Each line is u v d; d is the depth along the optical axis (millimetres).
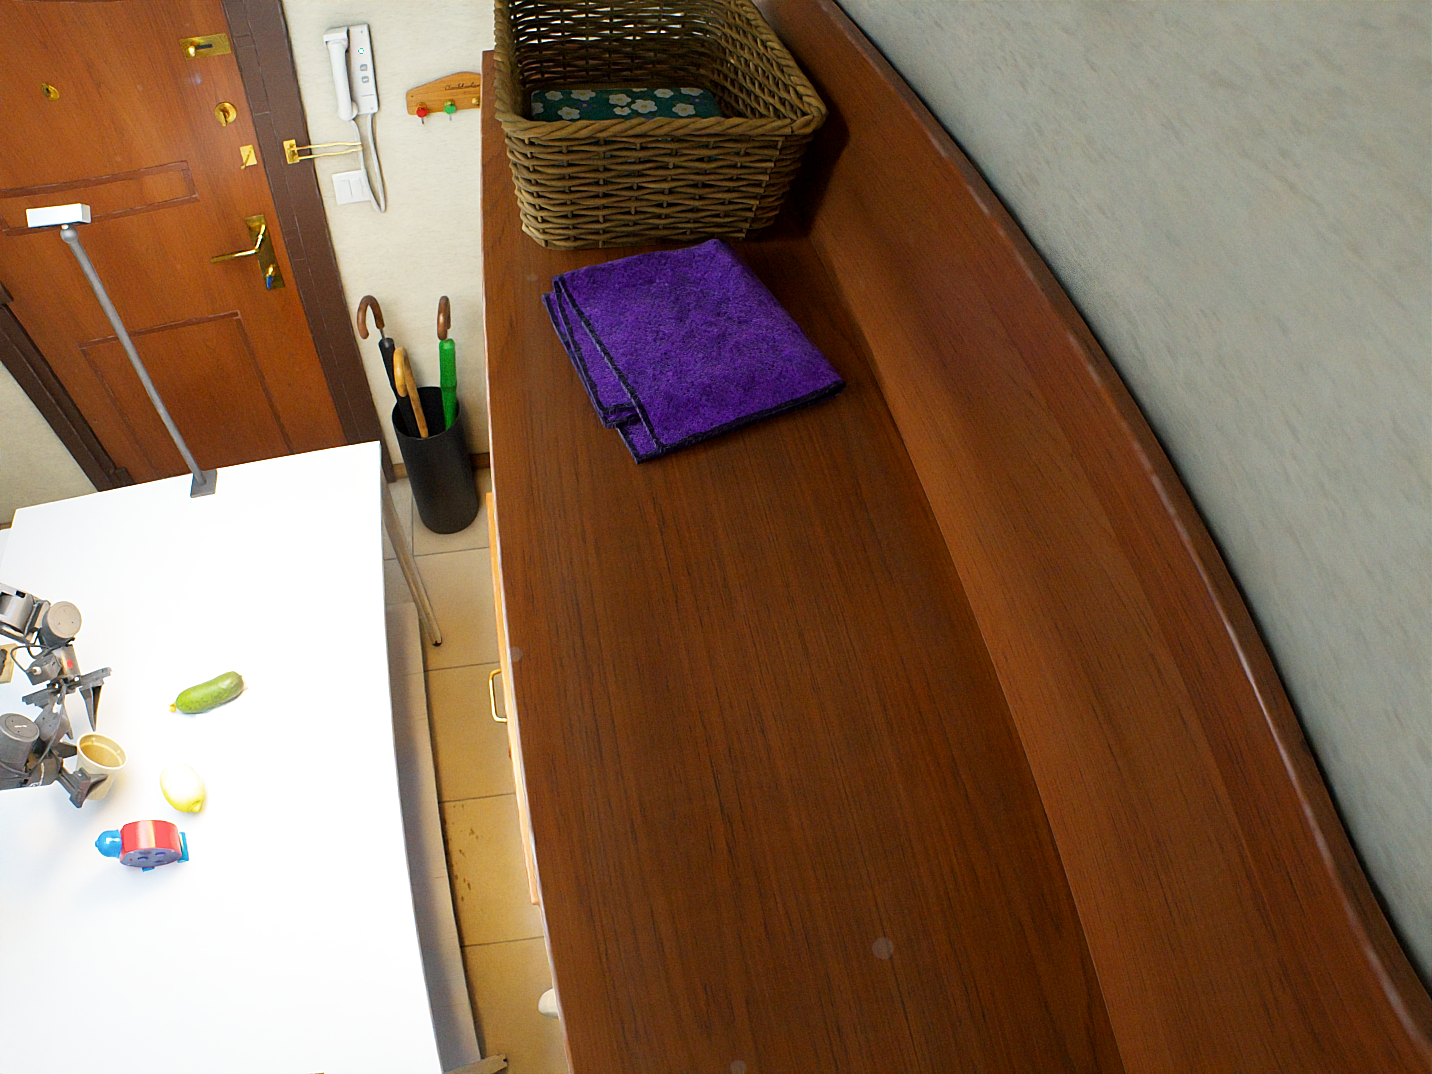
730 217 605
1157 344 318
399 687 2011
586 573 458
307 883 1129
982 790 415
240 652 1317
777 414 536
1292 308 241
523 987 1856
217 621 1341
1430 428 196
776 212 618
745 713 425
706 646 443
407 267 1935
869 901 378
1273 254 245
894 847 394
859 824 399
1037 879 391
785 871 382
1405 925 213
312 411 2266
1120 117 307
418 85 1517
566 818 384
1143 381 331
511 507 476
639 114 690
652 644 440
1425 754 206
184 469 2305
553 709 413
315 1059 985
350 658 1345
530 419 513
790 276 621
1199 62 255
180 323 1835
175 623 1324
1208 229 274
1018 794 416
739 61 678
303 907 1108
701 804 396
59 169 1377
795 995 350
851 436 537
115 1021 952
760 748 415
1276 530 266
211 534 1434
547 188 540
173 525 1432
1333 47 203
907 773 417
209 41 1269
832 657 448
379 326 1943
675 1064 326
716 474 507
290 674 1312
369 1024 1030
